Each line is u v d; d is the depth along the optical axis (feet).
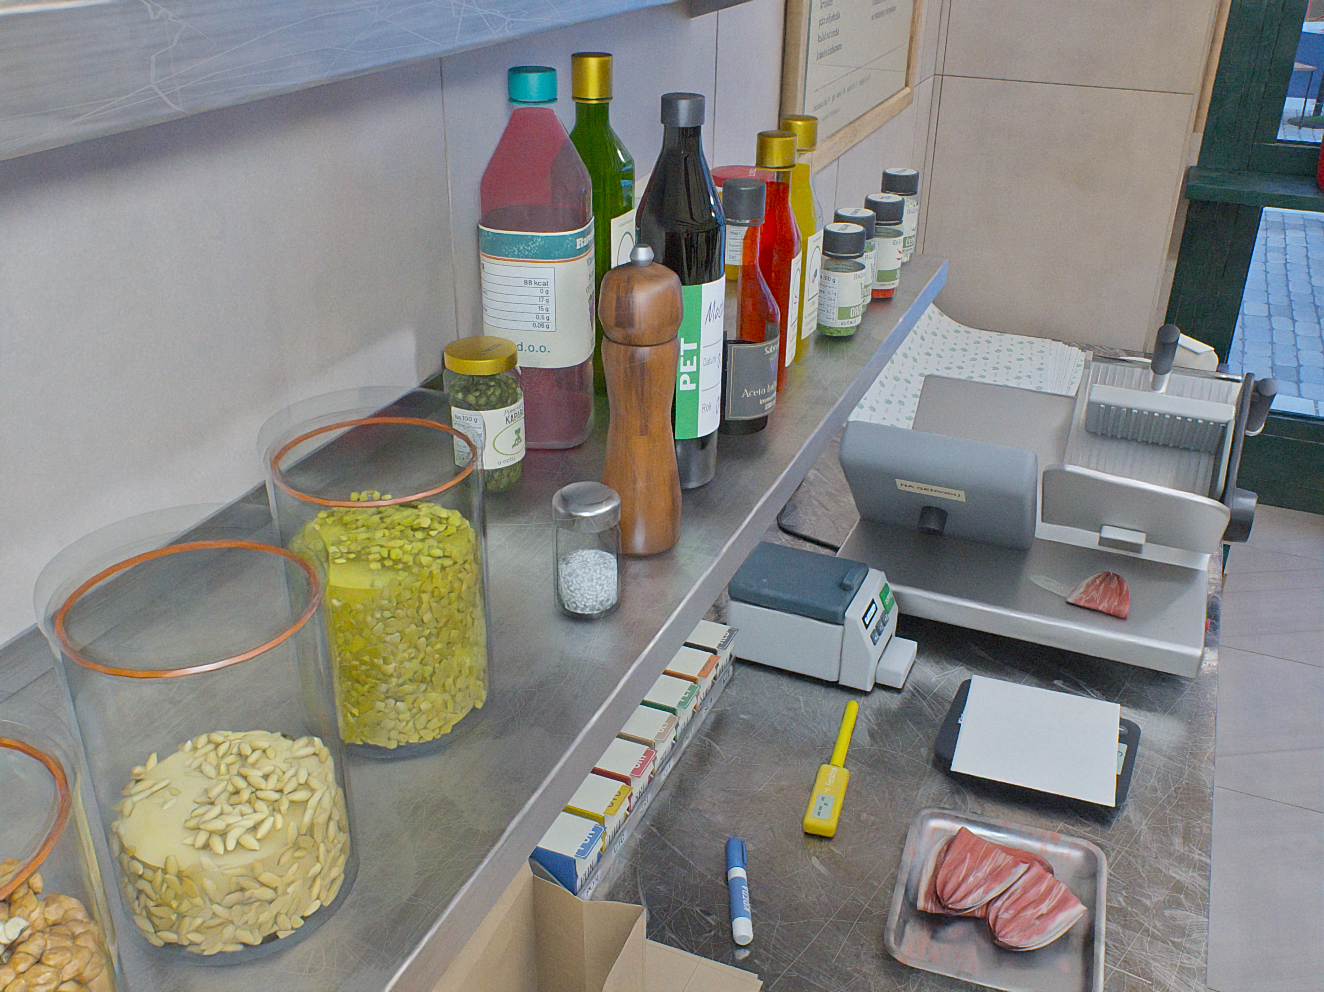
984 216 9.053
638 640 2.400
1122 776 4.701
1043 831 4.437
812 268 3.589
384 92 2.919
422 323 3.257
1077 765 4.752
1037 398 6.179
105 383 2.301
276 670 2.293
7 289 2.067
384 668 1.999
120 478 2.379
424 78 3.058
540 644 2.383
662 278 2.453
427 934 1.742
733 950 3.997
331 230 2.833
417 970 1.722
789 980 3.894
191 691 2.232
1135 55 8.243
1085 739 4.893
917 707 5.161
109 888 1.807
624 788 4.319
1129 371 6.043
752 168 4.403
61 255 2.155
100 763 2.053
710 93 4.863
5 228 2.042
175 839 1.680
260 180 2.584
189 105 1.034
